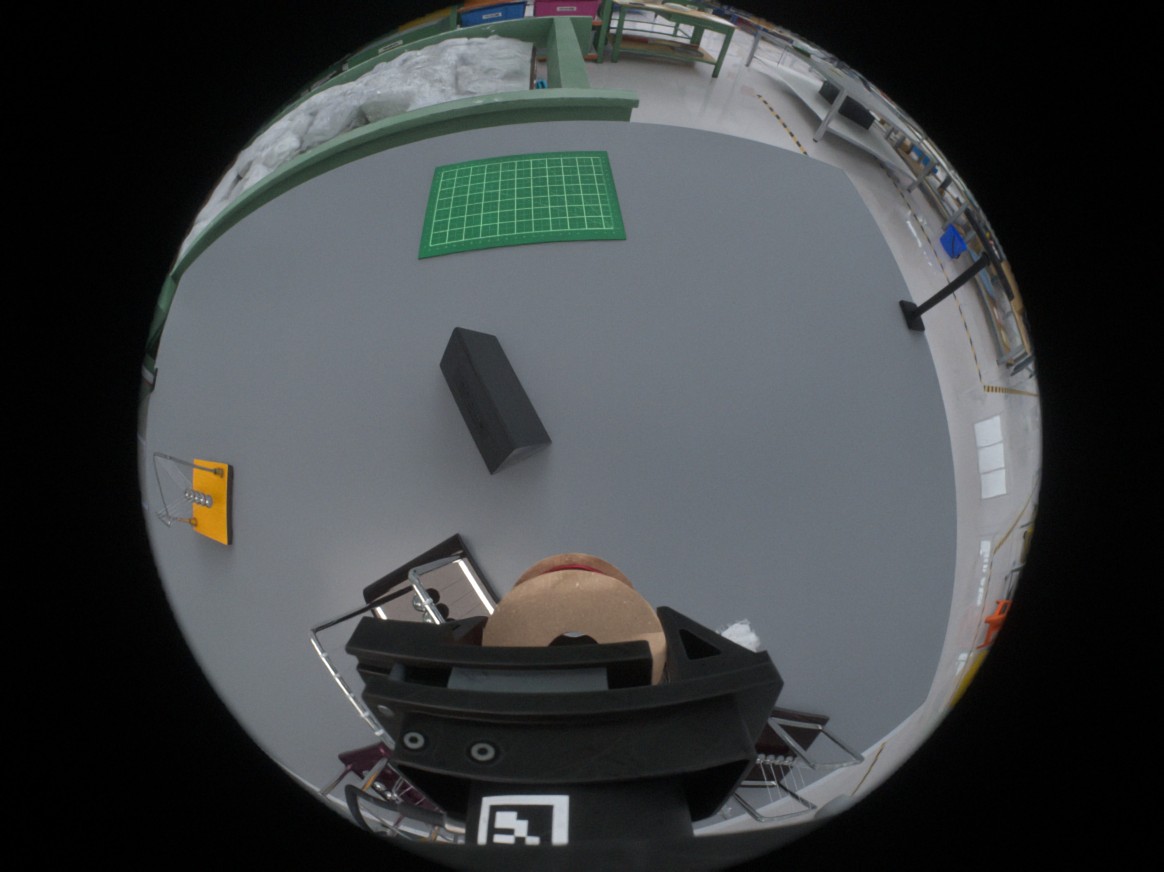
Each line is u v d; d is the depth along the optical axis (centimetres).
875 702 42.1
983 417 156.9
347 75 75.9
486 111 61.5
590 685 8.4
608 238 53.0
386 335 48.1
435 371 47.7
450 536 44.1
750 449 48.7
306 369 46.4
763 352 51.5
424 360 47.8
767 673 7.7
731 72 206.4
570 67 65.0
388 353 47.7
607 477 46.7
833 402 51.1
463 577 41.4
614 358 49.6
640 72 188.7
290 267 49.4
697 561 45.6
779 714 39.8
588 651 9.4
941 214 206.6
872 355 53.6
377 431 45.7
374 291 49.3
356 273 49.7
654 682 12.4
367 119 77.3
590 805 5.2
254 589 39.3
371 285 49.4
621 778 5.7
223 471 39.9
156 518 35.9
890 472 49.9
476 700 7.6
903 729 112.9
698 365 50.3
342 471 44.3
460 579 41.3
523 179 54.5
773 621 44.6
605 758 6.3
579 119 72.1
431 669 9.4
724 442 48.6
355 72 77.3
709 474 47.7
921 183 214.0
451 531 44.2
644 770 5.9
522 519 45.1
